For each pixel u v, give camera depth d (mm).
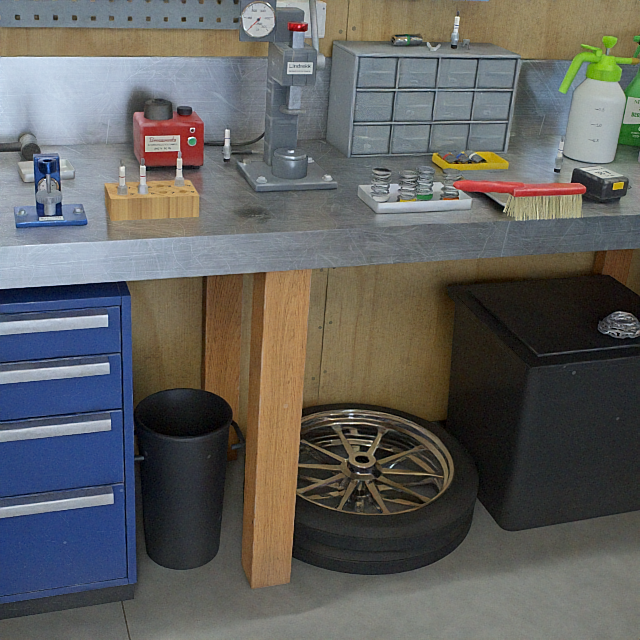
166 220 1716
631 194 2054
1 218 1670
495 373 2288
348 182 1988
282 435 1955
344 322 2542
